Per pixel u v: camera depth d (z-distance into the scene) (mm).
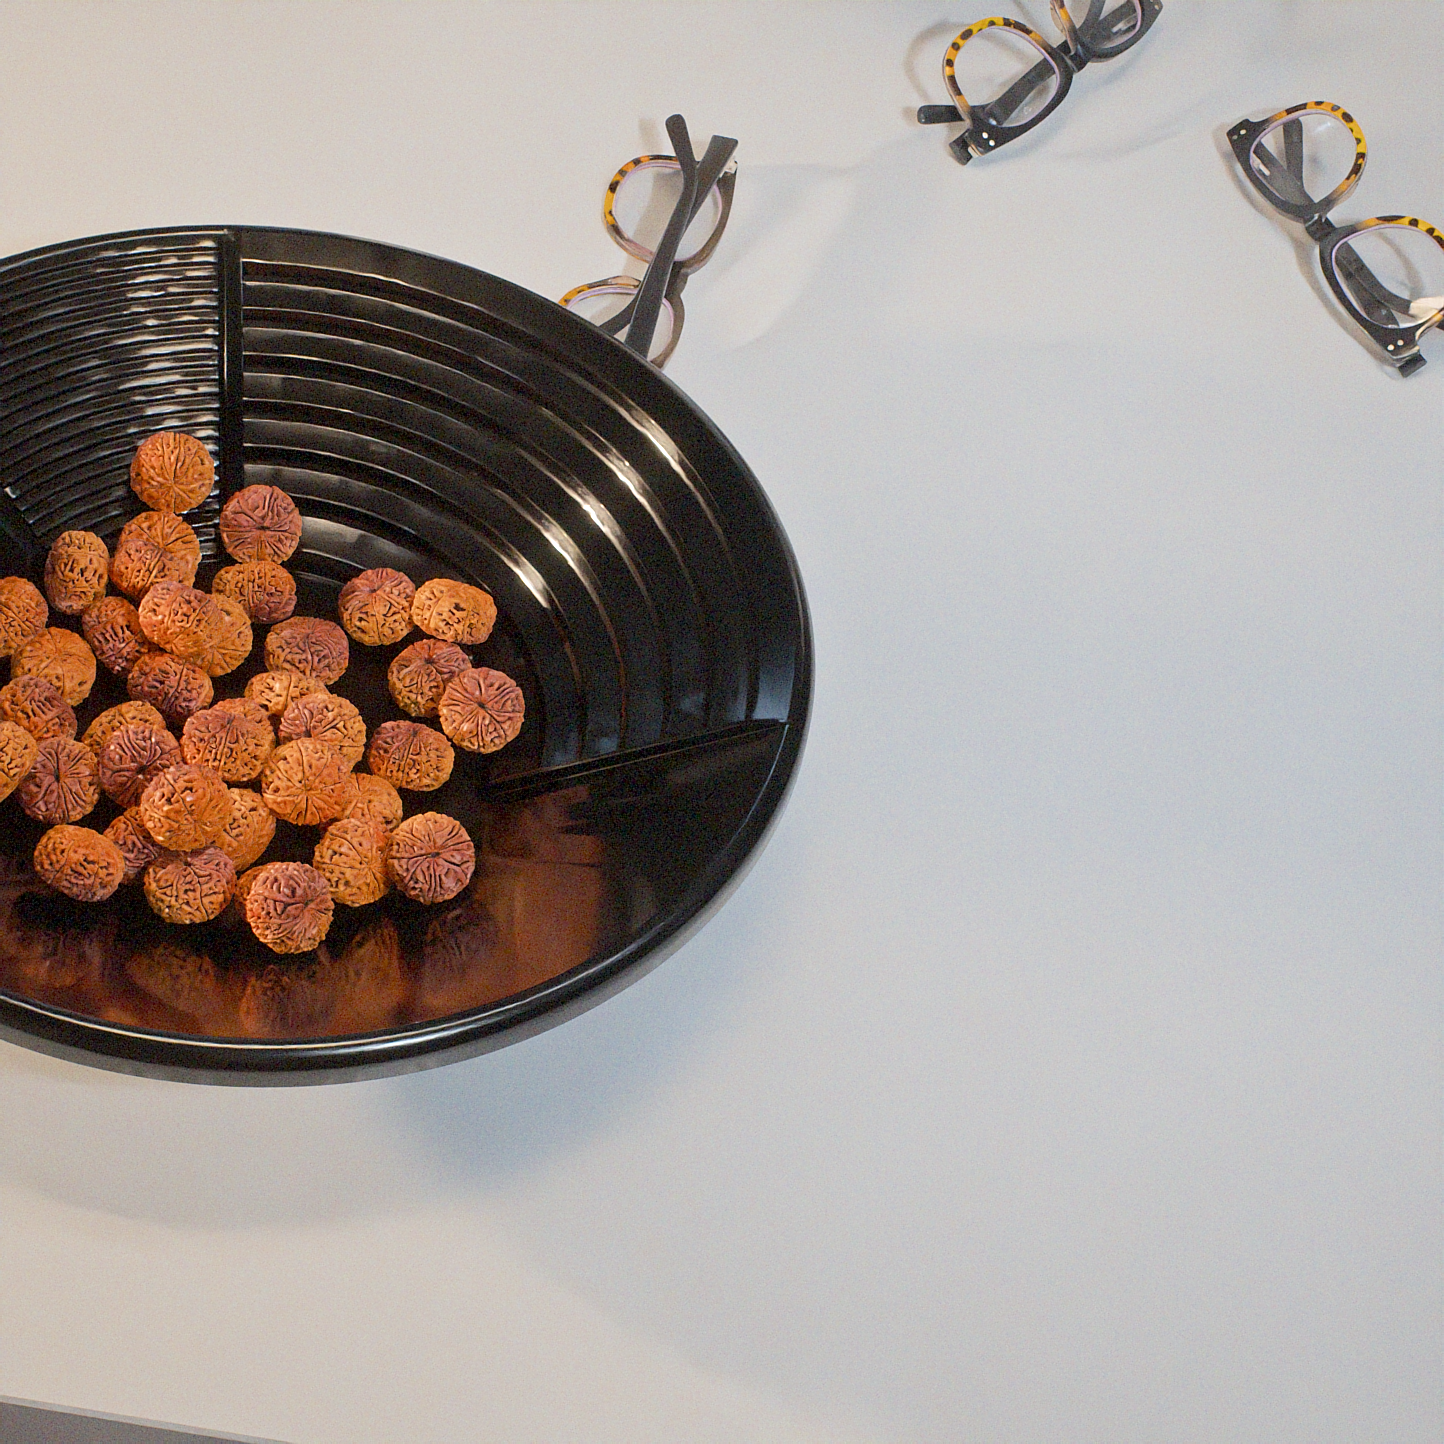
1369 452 1297
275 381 1181
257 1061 964
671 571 1136
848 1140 1059
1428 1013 1124
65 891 1042
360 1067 972
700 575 1125
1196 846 1157
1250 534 1259
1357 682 1218
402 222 1304
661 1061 1069
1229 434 1293
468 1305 1002
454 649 1138
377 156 1327
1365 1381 1029
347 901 1073
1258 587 1242
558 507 1162
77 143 1308
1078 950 1121
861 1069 1077
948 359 1298
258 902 1035
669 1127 1053
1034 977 1111
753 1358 1004
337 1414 973
